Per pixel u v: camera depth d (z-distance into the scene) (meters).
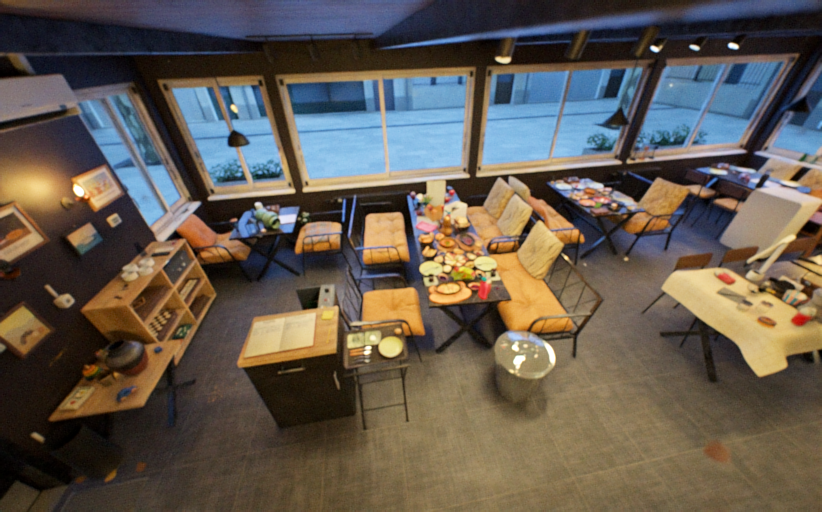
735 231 4.336
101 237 2.651
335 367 2.045
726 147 5.513
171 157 3.859
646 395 2.618
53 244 2.272
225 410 2.609
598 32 2.000
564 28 0.446
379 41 2.973
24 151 2.154
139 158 3.327
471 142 4.541
